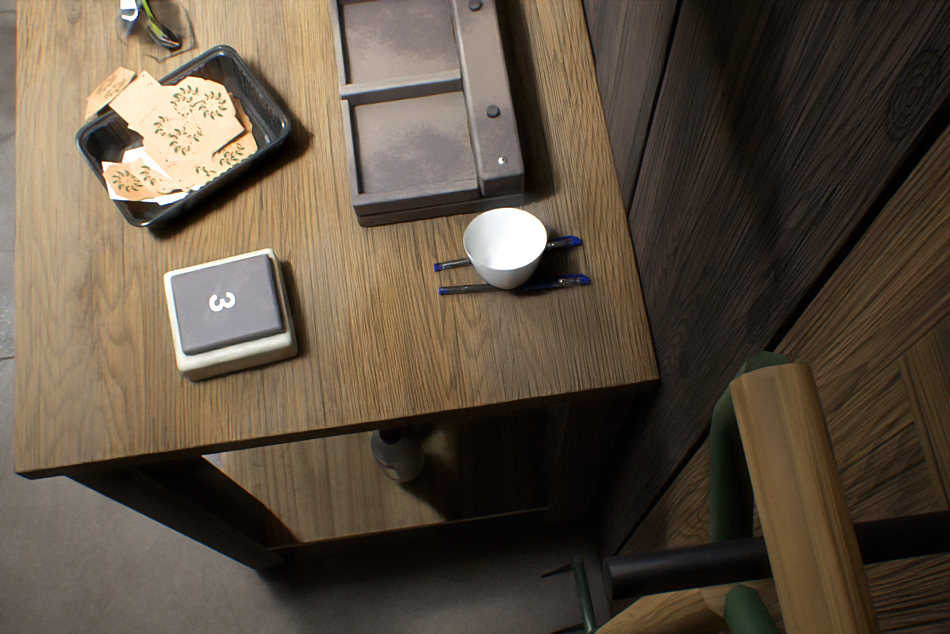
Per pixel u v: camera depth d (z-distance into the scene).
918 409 0.394
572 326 1.027
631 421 1.239
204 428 1.002
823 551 0.314
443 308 1.037
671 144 0.831
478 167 1.007
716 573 0.337
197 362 0.981
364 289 1.046
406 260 1.055
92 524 1.857
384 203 1.021
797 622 0.313
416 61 1.098
